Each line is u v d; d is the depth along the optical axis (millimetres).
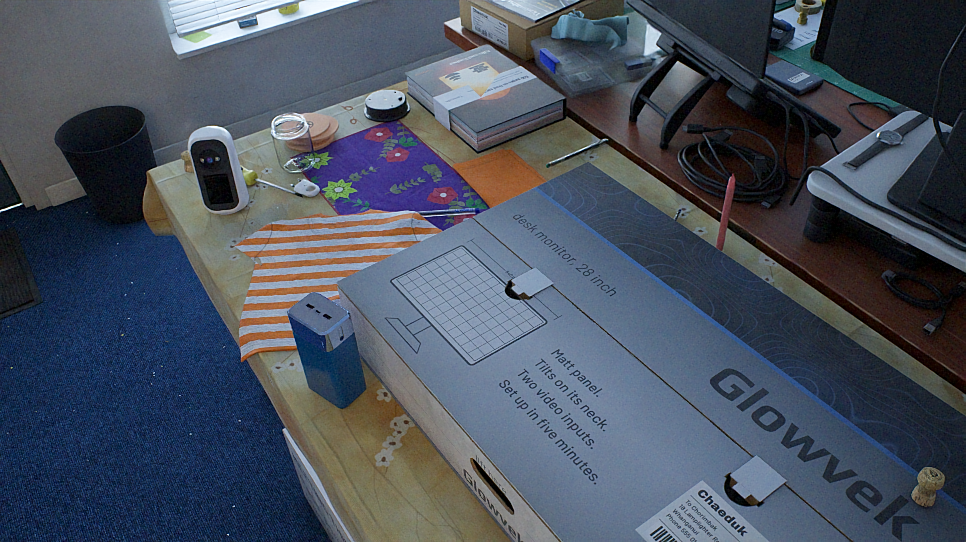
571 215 1257
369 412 1164
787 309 1088
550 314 1102
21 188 2795
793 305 1093
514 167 1584
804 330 1059
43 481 1997
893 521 854
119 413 2143
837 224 1381
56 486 1984
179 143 2964
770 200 1446
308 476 1701
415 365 1046
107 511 1926
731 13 1396
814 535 847
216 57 2877
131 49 2704
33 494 1971
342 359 1115
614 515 875
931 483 844
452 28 2029
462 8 1992
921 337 1207
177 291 2484
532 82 1733
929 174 1216
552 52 1912
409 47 3291
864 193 1280
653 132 1643
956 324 1222
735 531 854
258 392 2174
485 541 1007
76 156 2540
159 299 2462
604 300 1117
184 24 2894
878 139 1375
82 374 2251
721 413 967
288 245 1445
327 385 1147
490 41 1959
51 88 2634
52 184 2805
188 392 2185
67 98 2678
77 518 1916
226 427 2093
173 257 2605
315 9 2981
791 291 1300
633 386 1004
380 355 1140
